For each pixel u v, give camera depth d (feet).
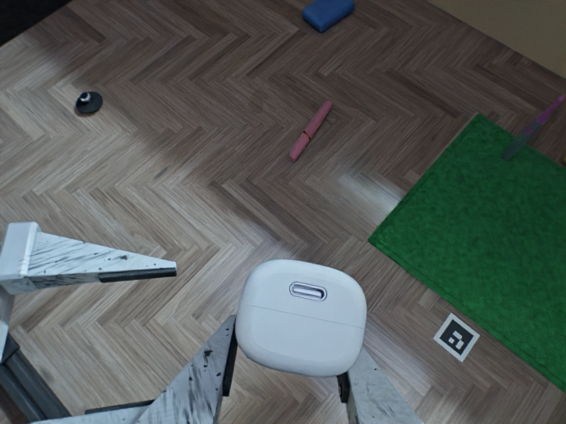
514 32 2.416
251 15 2.642
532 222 2.024
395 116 2.308
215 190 2.134
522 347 1.788
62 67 2.486
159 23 2.624
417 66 2.453
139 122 2.314
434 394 1.730
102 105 2.366
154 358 1.803
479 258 1.953
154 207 2.099
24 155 2.236
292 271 0.317
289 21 2.616
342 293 0.316
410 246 1.982
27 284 0.538
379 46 2.521
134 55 2.517
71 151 2.242
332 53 2.503
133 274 0.562
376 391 0.369
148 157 2.220
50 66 2.490
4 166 2.209
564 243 1.978
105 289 1.930
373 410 0.347
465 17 2.566
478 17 2.506
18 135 2.289
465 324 1.844
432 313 1.866
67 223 2.069
